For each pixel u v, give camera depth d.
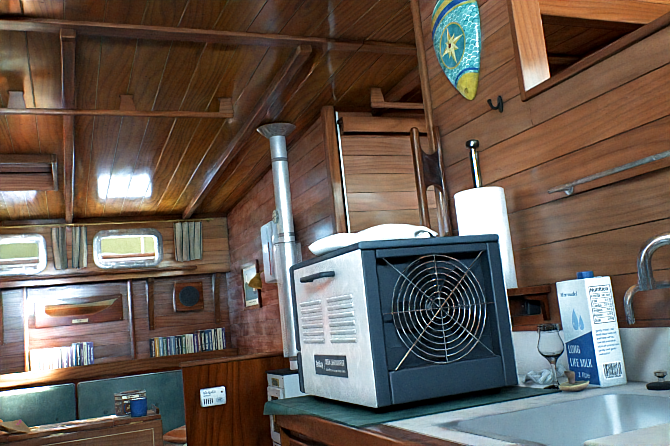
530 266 1.530
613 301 1.245
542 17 2.270
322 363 1.360
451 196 1.827
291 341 3.105
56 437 3.171
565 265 1.423
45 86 2.516
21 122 2.829
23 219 4.466
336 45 2.438
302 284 1.460
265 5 2.071
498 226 1.500
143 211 4.655
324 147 3.073
